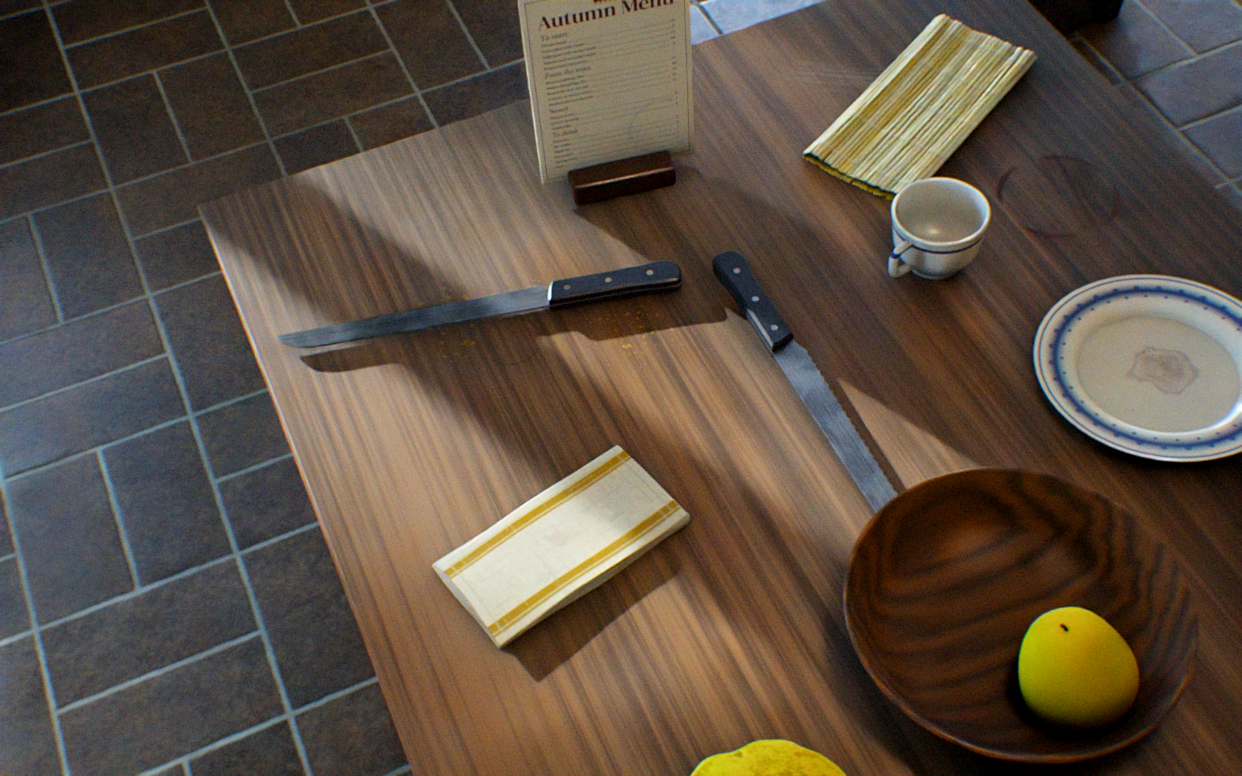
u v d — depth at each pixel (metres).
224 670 2.114
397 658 1.237
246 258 1.522
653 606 1.251
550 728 1.191
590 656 1.227
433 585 1.276
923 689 1.167
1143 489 1.294
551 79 1.451
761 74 1.645
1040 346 1.367
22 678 2.128
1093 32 2.814
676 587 1.261
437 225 1.535
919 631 1.201
